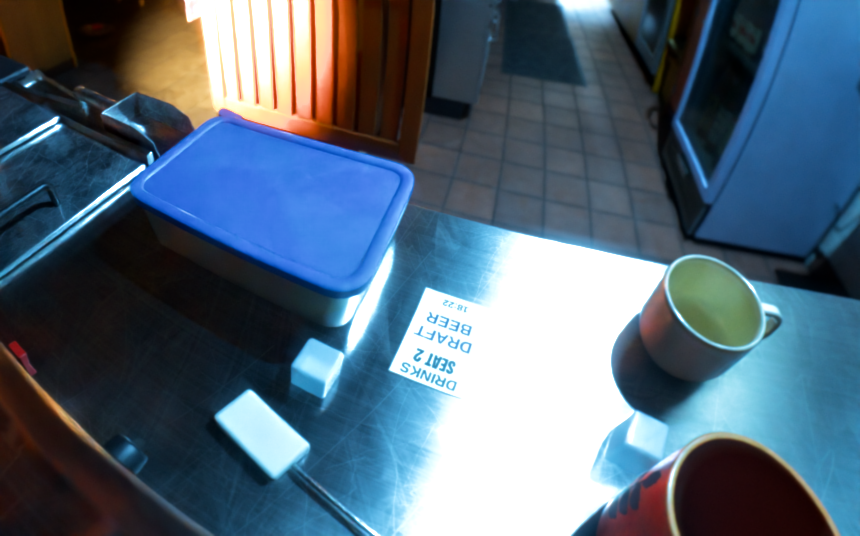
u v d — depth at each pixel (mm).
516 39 2748
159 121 588
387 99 1472
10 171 489
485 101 2090
